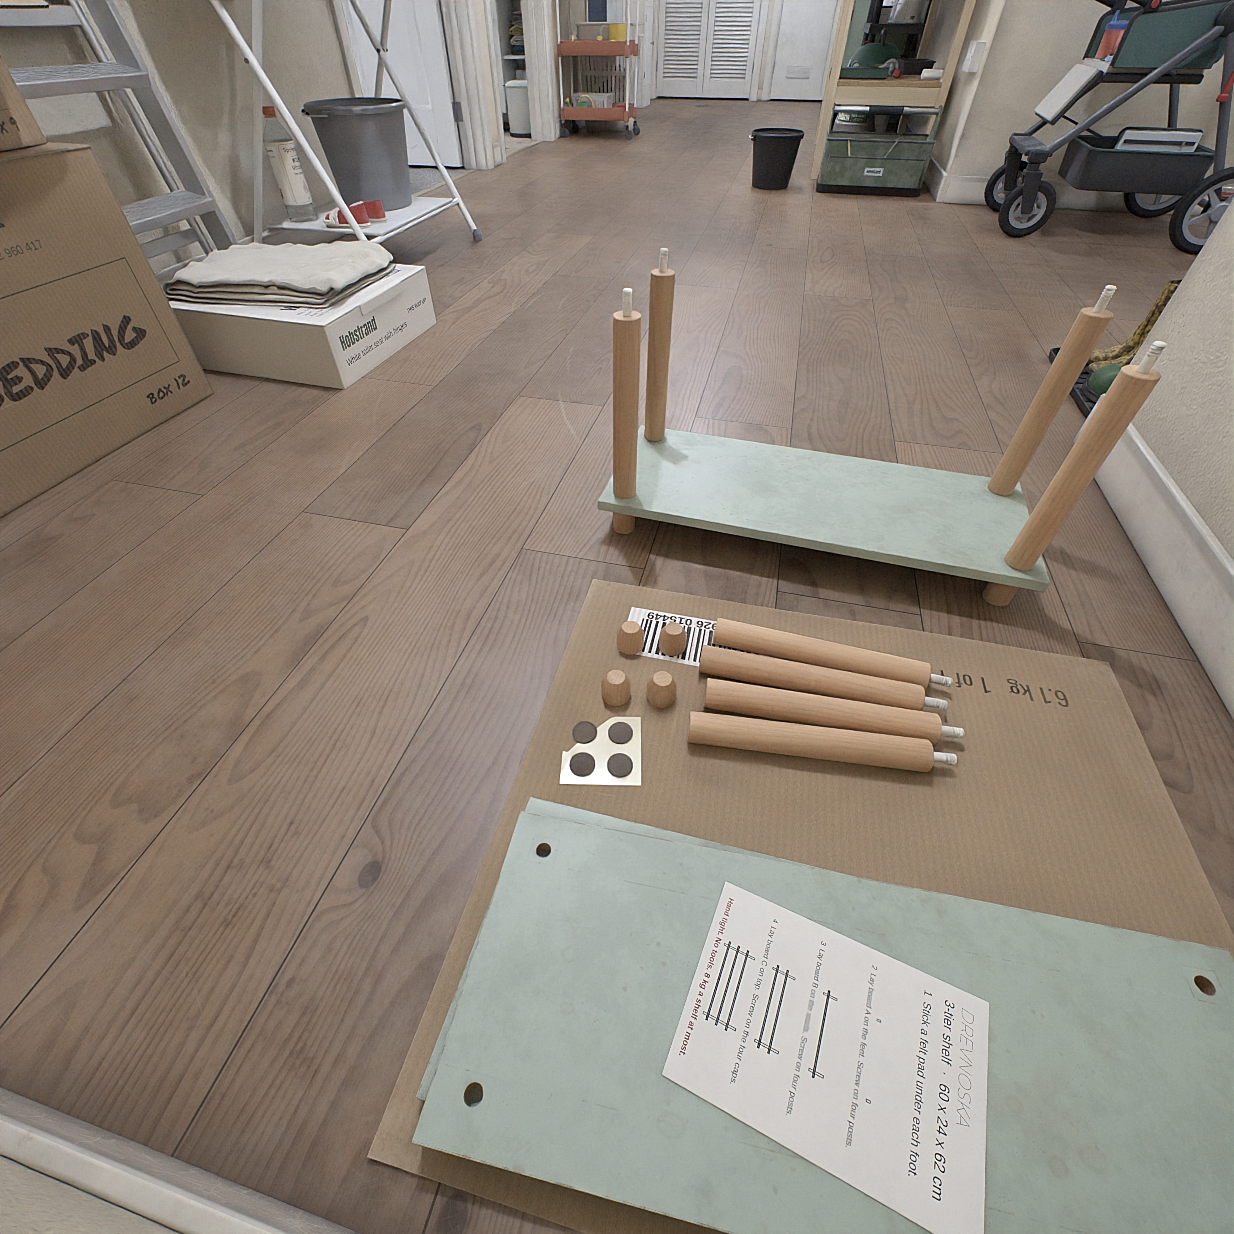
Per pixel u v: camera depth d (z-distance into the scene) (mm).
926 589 822
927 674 673
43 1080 444
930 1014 443
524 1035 435
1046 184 1998
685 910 496
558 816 570
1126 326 1515
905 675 677
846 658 691
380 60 1831
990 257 1949
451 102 2884
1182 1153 390
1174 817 585
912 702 651
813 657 700
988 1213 370
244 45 1376
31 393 947
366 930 517
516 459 1065
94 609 797
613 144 3675
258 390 1263
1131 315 1571
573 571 850
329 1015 473
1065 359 733
